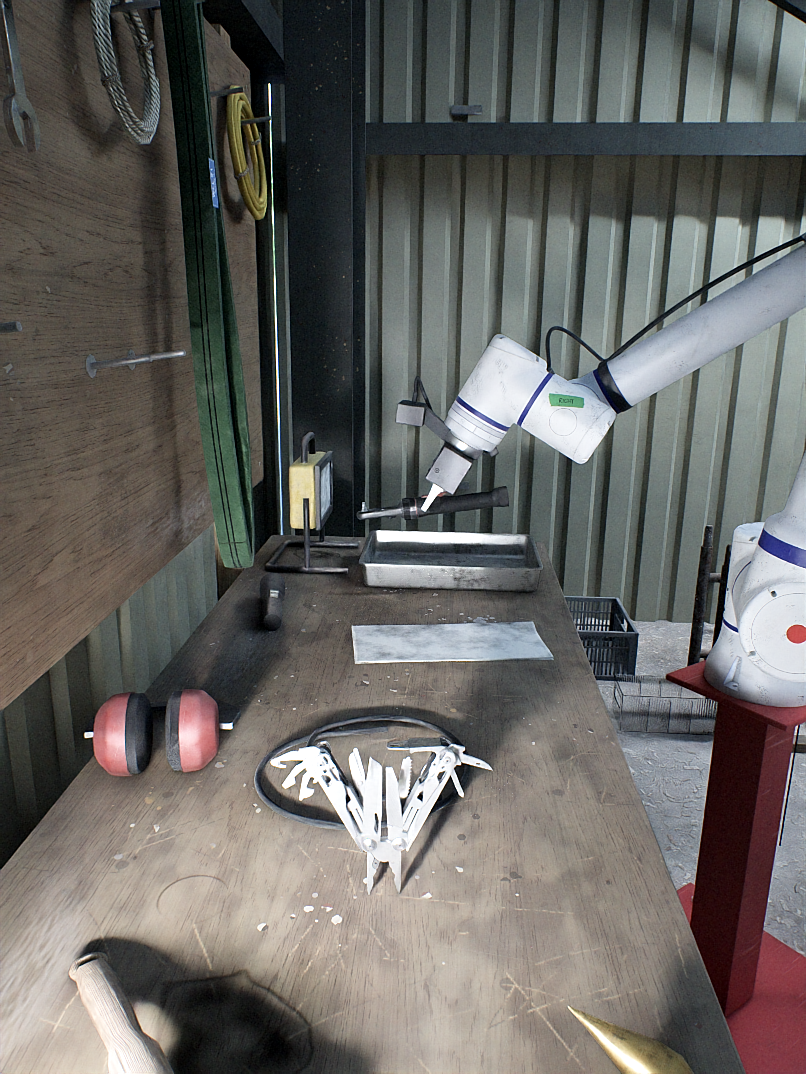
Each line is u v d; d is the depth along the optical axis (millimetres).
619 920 705
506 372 1282
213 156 1127
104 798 870
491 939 682
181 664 1197
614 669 3143
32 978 637
